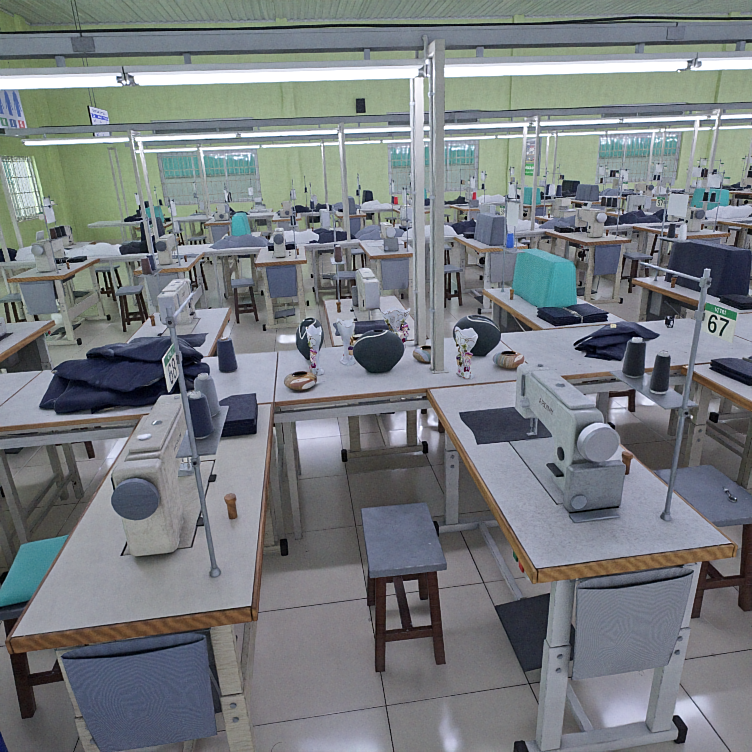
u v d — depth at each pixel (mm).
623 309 6376
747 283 3739
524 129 7346
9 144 10949
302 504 2999
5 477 2409
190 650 1294
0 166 6684
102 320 6885
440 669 1998
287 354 3013
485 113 6987
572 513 1587
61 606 1328
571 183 13131
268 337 5919
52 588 1387
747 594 2169
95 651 1277
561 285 3563
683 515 1558
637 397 4110
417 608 2274
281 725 1824
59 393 2498
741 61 2520
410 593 2354
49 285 5648
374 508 2165
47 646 1255
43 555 1923
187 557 1477
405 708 1862
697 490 2189
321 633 2173
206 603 1318
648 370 2619
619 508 1600
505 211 3960
